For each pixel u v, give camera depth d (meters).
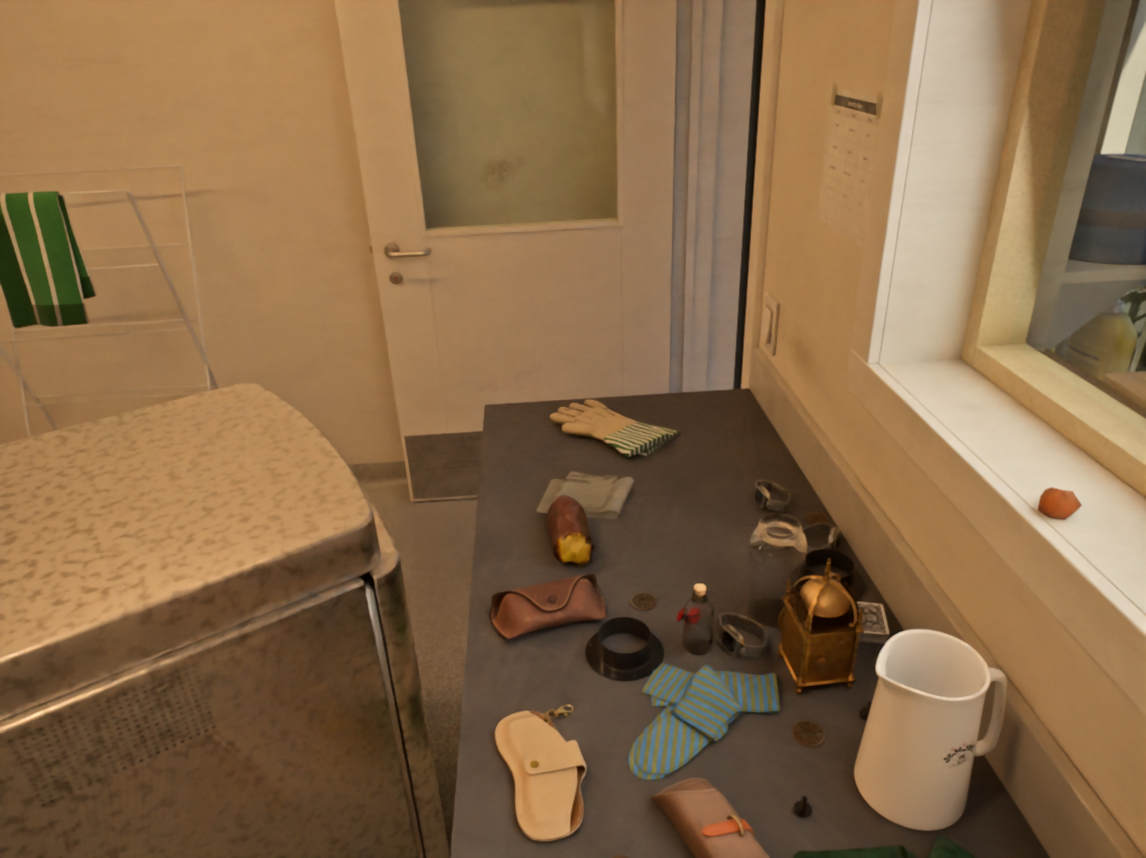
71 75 2.526
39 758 1.070
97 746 1.112
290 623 1.222
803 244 1.461
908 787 0.812
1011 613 0.875
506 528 1.356
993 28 0.976
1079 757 0.776
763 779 0.894
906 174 1.051
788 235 1.542
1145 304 3.373
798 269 1.497
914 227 1.083
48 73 2.519
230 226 2.768
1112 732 0.728
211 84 2.564
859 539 1.236
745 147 2.666
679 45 2.493
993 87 1.007
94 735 1.103
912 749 0.793
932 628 1.017
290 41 2.524
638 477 1.490
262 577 1.183
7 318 2.862
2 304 2.838
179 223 2.753
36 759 1.068
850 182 1.231
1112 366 1.263
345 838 1.451
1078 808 0.751
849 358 1.236
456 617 2.516
